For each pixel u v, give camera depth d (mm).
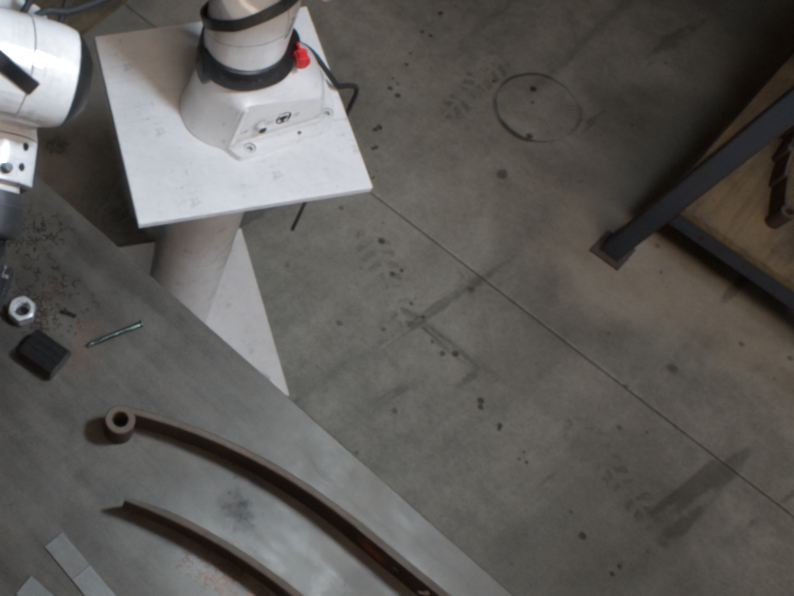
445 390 1837
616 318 1900
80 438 909
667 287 1929
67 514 878
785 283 1678
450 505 1740
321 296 1926
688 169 1795
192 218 1113
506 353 1869
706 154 1782
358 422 1810
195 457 900
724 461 1774
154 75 1195
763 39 2204
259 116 1095
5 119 743
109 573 855
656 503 1740
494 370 1854
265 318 1891
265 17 946
